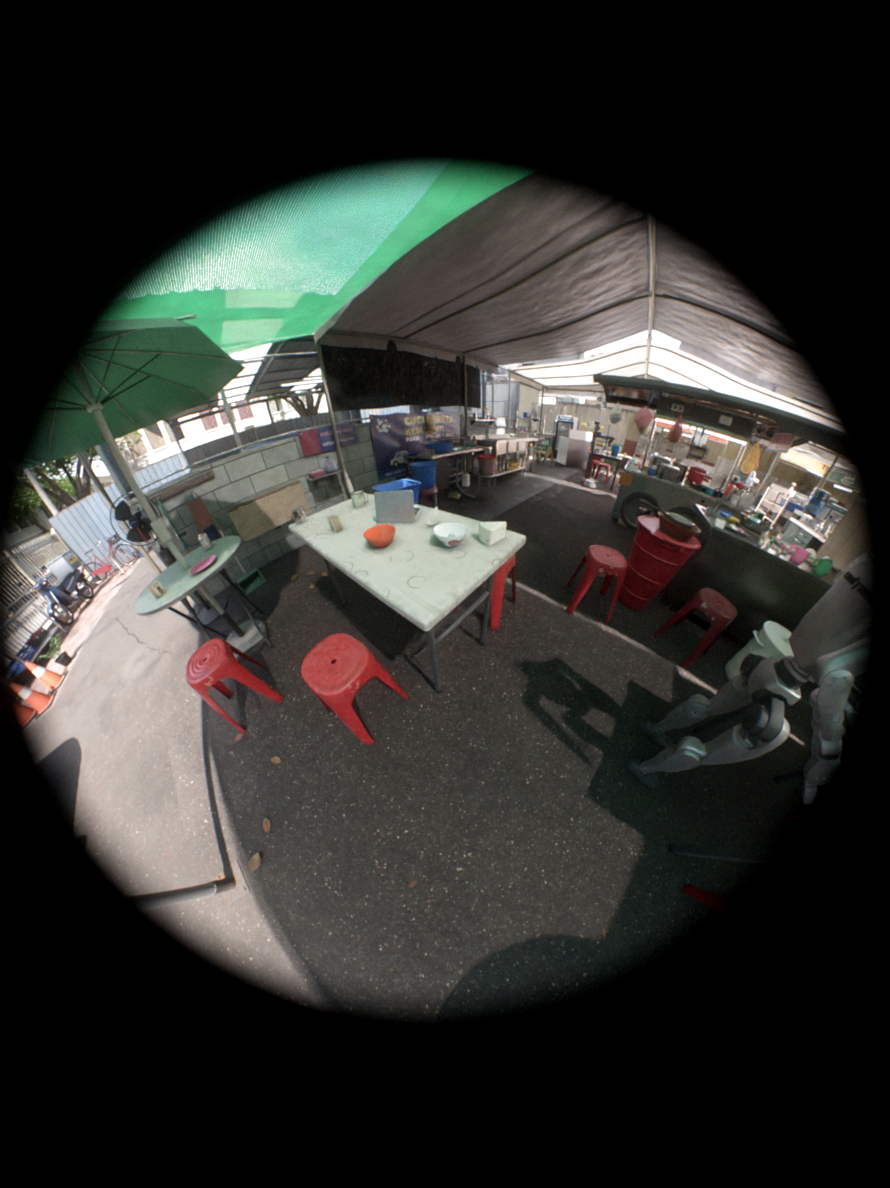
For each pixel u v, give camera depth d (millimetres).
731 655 985
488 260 774
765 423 917
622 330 1611
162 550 1189
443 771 844
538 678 1160
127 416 602
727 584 949
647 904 286
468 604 1644
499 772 819
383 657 1340
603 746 821
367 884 483
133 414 625
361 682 791
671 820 486
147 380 506
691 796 523
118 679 1056
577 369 3113
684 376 2159
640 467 2389
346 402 2074
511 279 977
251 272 381
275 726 983
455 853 579
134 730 781
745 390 1317
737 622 958
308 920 347
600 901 351
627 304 1128
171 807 537
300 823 638
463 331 1907
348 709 774
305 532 1081
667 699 909
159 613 1777
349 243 424
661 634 1250
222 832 532
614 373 3188
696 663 1021
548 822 626
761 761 472
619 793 644
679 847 374
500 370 4377
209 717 967
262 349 2018
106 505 2702
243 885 388
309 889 439
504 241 608
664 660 1096
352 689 757
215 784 691
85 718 710
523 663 1244
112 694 936
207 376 706
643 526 1131
